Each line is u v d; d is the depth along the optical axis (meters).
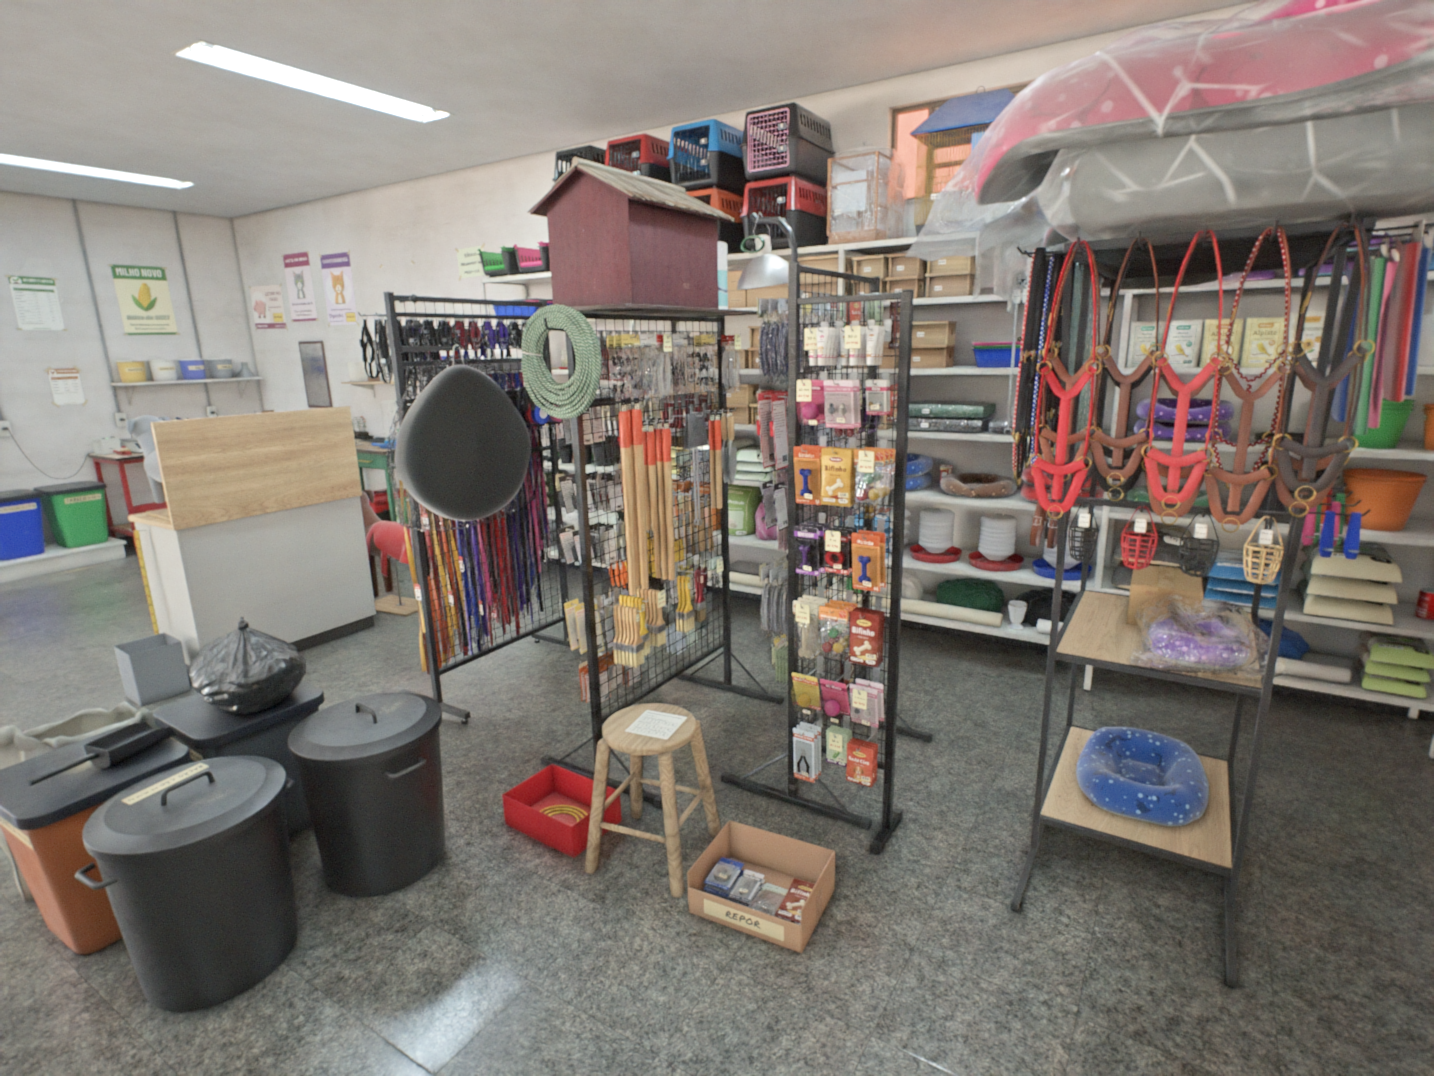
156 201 6.485
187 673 4.012
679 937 2.161
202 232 7.137
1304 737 3.156
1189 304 3.407
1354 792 2.771
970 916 2.216
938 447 4.151
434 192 5.789
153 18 2.999
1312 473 1.478
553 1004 1.949
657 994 1.972
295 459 4.135
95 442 6.491
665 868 2.449
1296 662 3.187
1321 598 3.079
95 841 1.834
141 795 1.991
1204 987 1.956
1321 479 1.471
